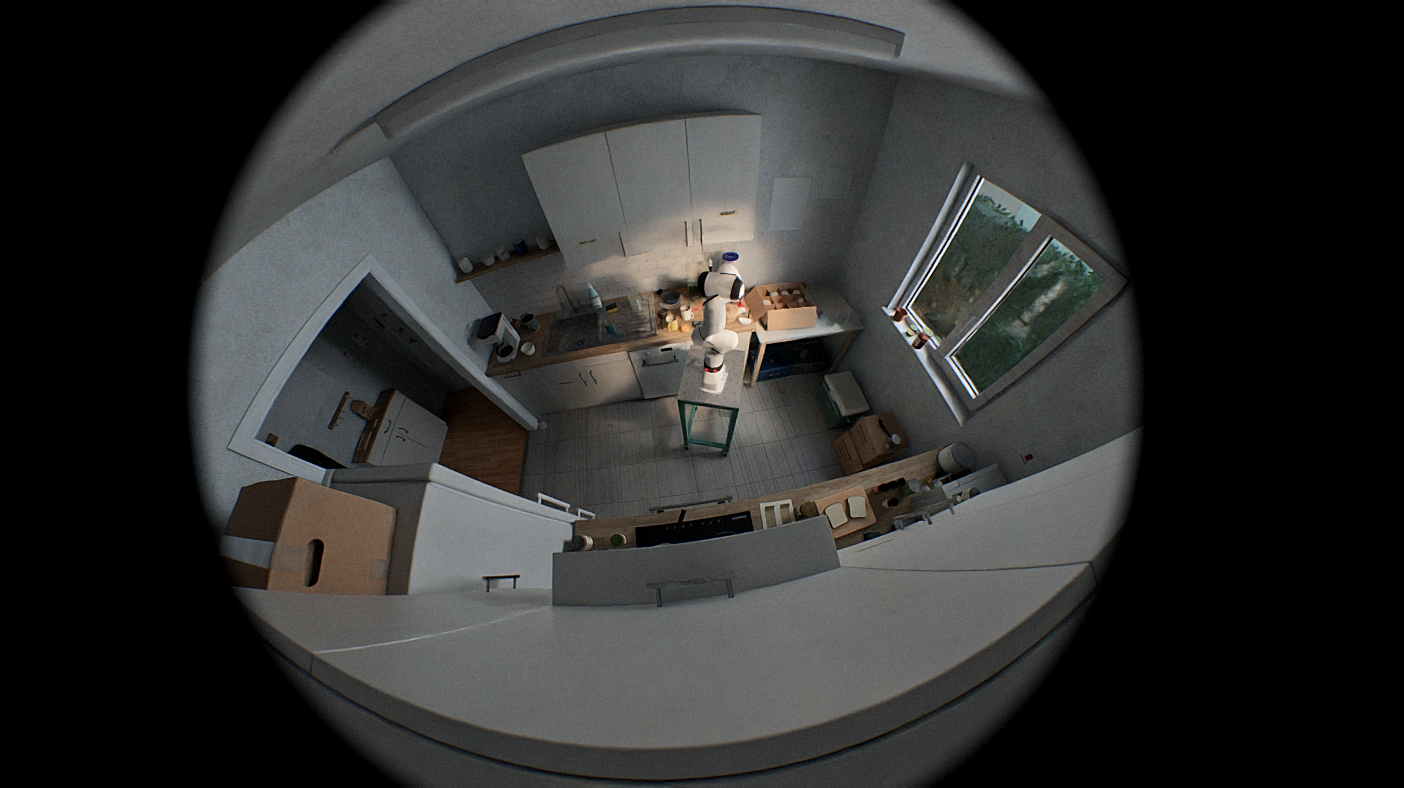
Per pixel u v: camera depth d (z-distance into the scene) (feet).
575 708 0.360
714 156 3.881
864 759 0.188
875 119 3.799
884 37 0.909
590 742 0.261
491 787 0.193
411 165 3.634
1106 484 0.425
